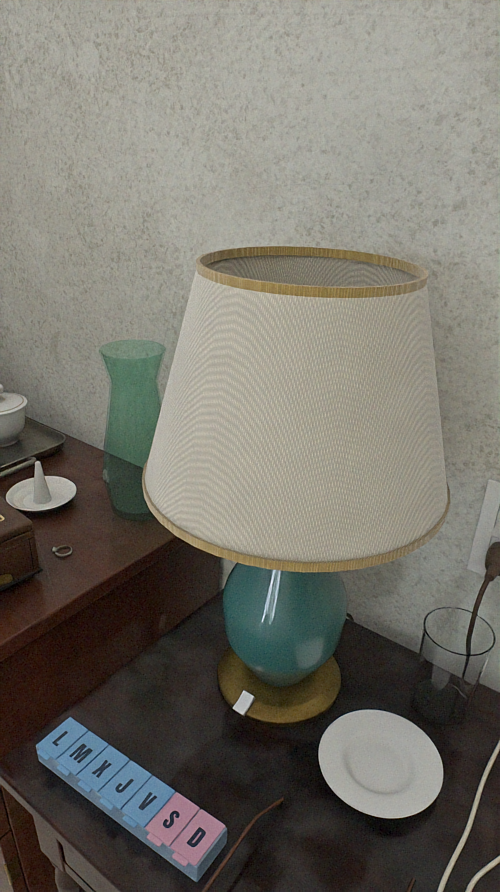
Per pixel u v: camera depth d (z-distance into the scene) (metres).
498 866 0.508
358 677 0.697
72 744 0.576
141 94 0.740
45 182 0.899
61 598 0.678
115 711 0.642
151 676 0.687
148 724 0.629
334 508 0.446
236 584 0.611
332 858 0.512
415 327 0.450
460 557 0.690
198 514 0.473
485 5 0.495
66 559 0.742
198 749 0.605
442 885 0.489
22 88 0.862
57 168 0.874
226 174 0.706
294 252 0.573
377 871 0.503
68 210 0.889
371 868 0.505
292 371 0.425
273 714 0.632
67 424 1.074
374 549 0.462
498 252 0.558
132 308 0.877
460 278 0.587
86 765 0.557
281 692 0.647
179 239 0.782
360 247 0.638
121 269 0.864
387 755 0.598
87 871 0.582
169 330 0.847
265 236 0.703
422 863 0.510
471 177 0.550
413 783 0.565
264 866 0.504
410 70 0.549
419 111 0.557
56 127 0.847
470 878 0.499
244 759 0.597
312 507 0.444
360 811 0.551
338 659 0.721
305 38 0.596
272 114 0.646
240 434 0.445
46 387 1.076
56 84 0.820
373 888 0.490
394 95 0.565
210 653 0.722
